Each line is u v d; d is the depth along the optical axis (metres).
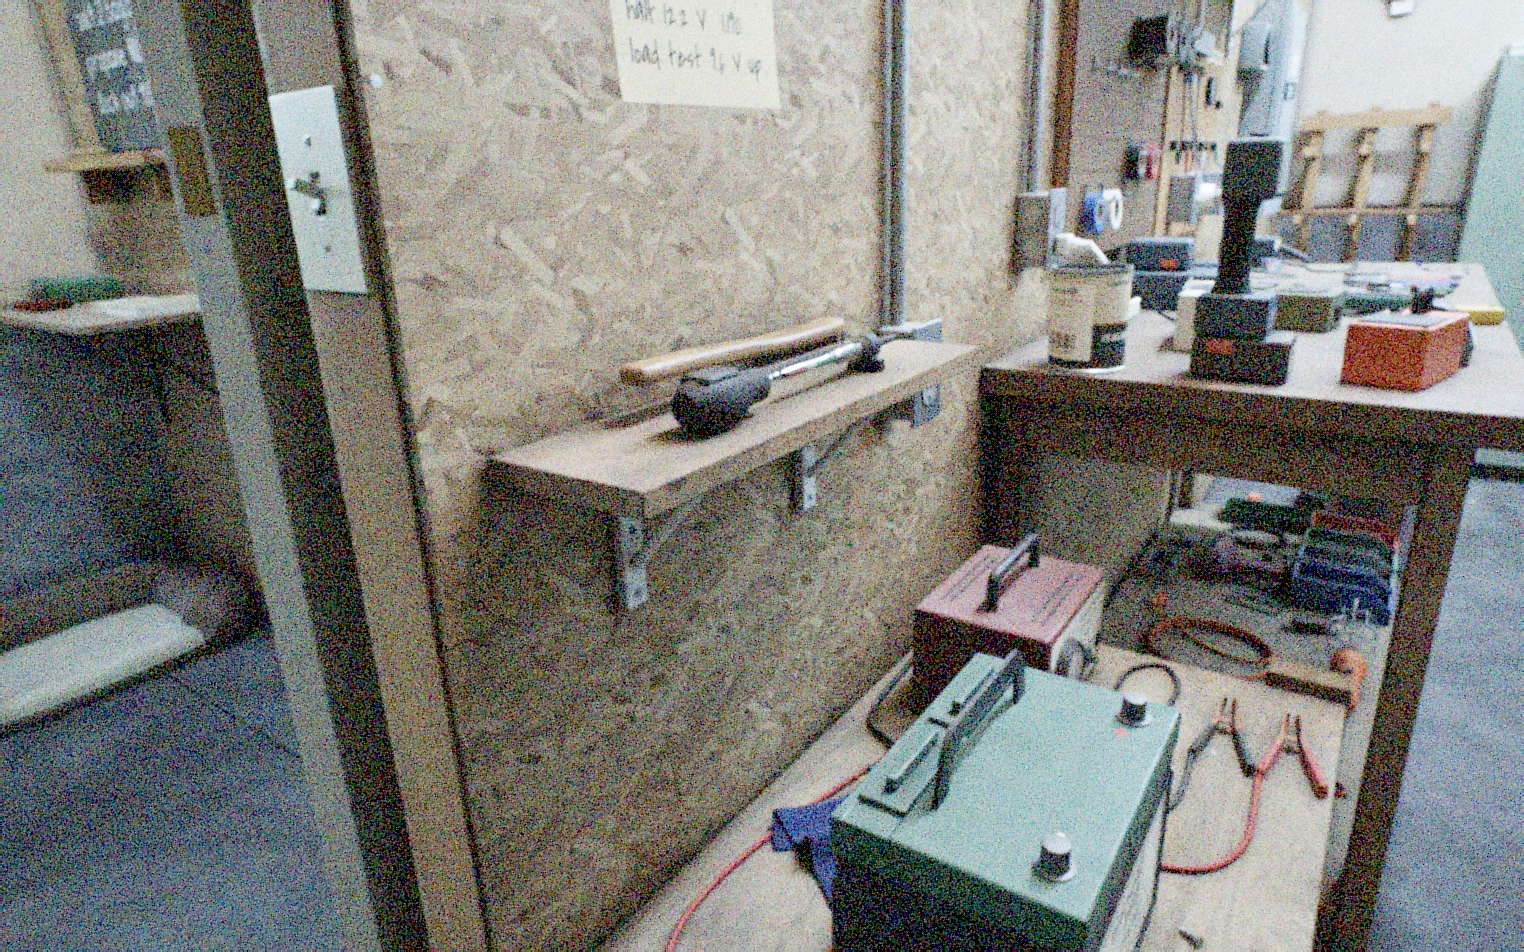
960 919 0.573
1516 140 3.029
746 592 0.878
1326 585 2.019
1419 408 0.996
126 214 2.397
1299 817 0.884
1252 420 1.096
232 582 2.524
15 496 2.452
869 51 0.909
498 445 0.603
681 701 0.819
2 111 2.332
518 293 0.597
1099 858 0.563
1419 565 1.062
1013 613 1.013
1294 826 0.872
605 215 0.650
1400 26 3.472
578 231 0.631
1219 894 0.795
